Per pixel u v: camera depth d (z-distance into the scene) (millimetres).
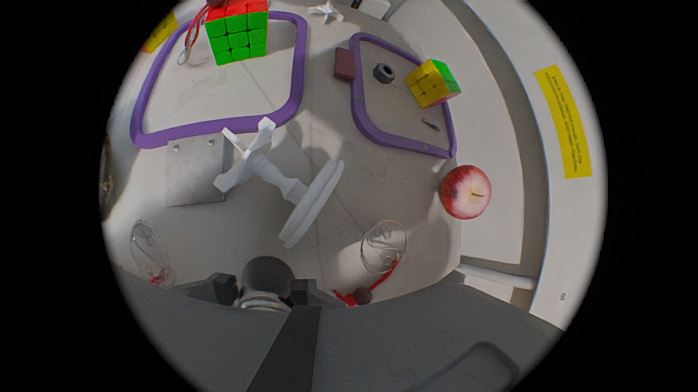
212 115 92
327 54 143
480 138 237
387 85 177
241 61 101
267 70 114
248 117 100
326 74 141
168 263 60
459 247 225
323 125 137
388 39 196
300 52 120
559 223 87
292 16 115
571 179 71
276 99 118
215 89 91
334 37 149
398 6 323
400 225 156
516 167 176
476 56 190
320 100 137
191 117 82
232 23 56
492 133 211
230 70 97
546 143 101
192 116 82
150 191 61
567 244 70
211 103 91
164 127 68
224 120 91
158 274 55
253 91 109
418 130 192
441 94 162
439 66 151
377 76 165
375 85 168
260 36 84
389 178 164
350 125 149
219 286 57
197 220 84
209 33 51
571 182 71
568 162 74
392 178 165
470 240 267
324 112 138
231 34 66
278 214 116
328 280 128
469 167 151
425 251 183
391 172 165
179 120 76
